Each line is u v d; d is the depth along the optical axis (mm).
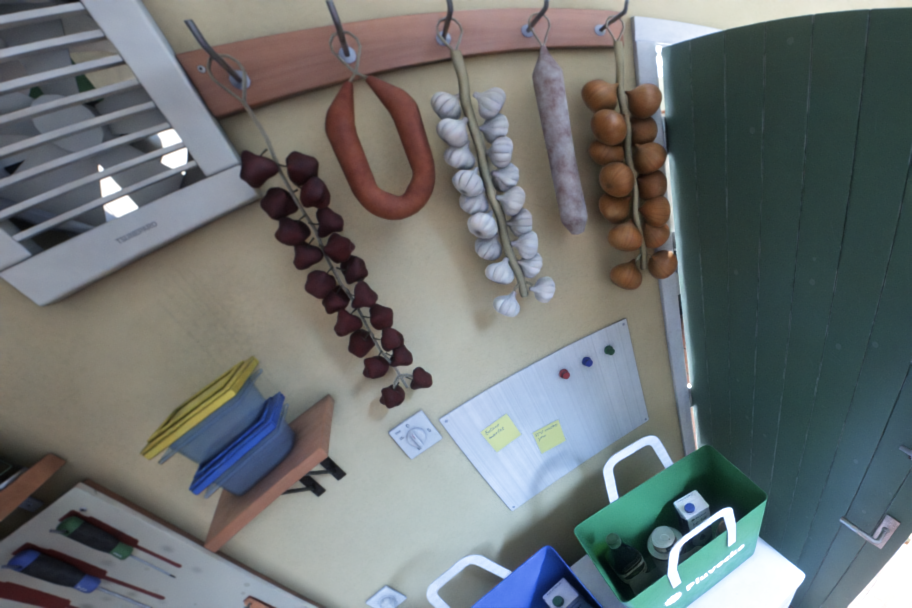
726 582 987
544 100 344
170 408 191
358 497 532
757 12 451
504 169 389
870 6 555
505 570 669
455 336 552
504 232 454
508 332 633
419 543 704
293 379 343
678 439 1288
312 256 253
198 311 185
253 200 179
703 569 822
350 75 175
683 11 384
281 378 325
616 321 817
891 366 614
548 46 312
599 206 560
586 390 866
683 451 1354
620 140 456
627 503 840
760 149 490
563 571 815
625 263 664
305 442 326
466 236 460
